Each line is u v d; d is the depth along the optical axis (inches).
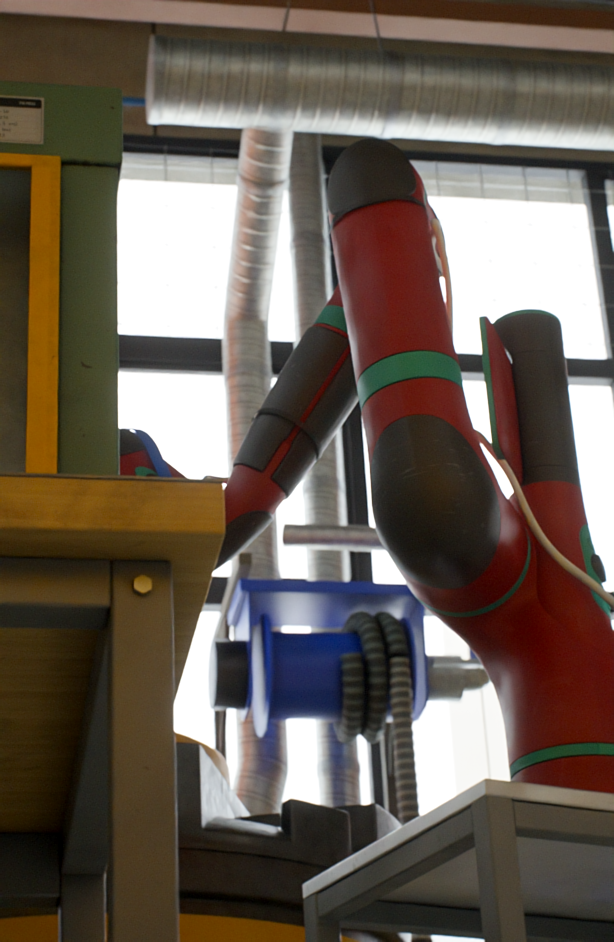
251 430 86.77
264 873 105.31
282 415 85.91
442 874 75.62
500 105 304.26
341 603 284.85
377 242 80.74
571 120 306.62
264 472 85.44
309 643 278.00
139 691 49.34
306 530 301.79
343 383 86.79
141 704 49.19
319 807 109.23
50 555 50.68
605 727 76.32
